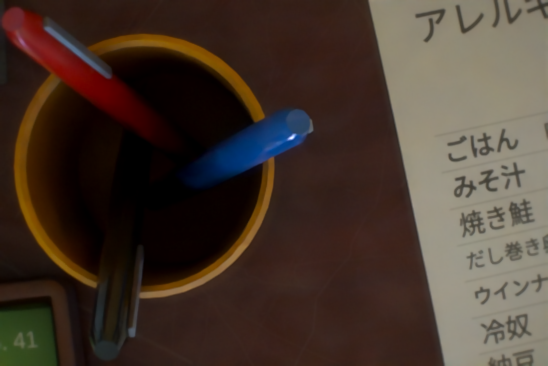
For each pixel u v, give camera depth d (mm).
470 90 421
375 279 423
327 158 423
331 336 423
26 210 327
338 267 423
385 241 423
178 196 367
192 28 423
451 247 421
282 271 423
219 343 423
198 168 342
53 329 414
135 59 360
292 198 423
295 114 288
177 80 418
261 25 423
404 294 423
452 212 421
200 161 340
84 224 395
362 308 423
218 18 423
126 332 301
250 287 423
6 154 423
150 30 423
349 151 423
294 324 423
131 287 315
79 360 410
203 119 418
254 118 327
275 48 423
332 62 423
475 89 421
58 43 301
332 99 423
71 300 409
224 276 423
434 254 421
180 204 418
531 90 421
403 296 423
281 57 423
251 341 423
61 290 401
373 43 423
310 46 423
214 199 418
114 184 357
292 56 423
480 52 421
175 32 423
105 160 418
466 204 421
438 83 421
